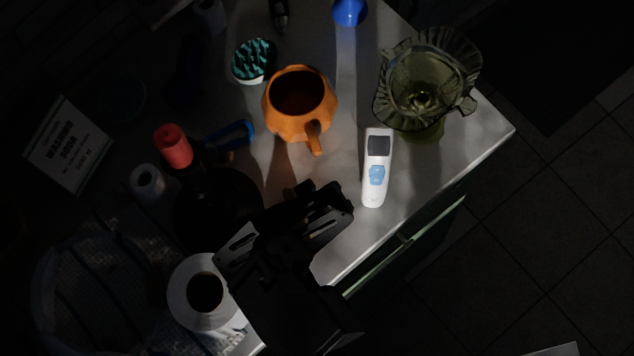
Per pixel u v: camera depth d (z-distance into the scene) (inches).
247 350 38.98
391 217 40.40
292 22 40.84
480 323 74.88
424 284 74.64
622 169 77.99
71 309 38.03
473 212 75.80
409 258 62.70
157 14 27.80
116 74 39.46
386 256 52.39
